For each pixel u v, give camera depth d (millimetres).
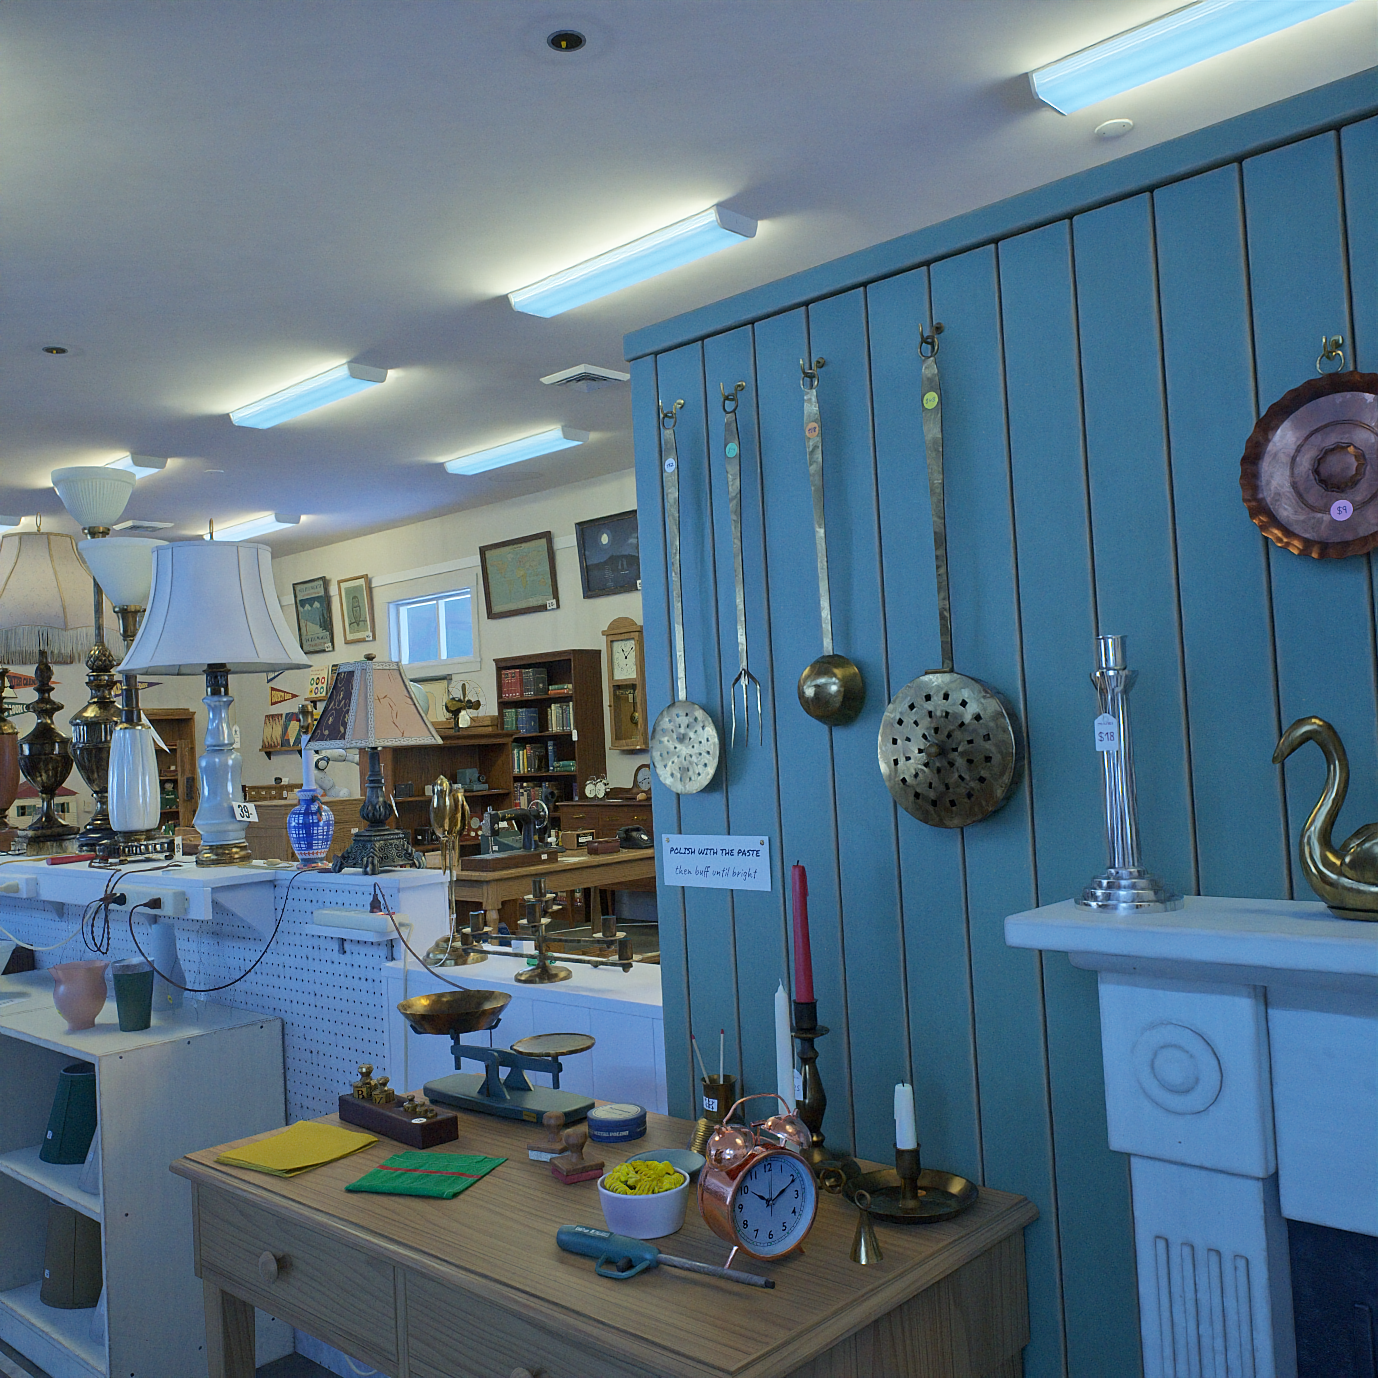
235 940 3085
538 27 3603
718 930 1748
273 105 3958
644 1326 1166
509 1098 1844
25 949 3905
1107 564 1368
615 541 9606
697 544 1769
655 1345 1135
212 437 7996
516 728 10095
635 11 3548
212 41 3588
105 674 3637
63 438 7833
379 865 2696
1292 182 1239
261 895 2936
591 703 9683
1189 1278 1233
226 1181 1645
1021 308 1434
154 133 4096
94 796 3622
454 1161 1644
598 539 9726
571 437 8231
